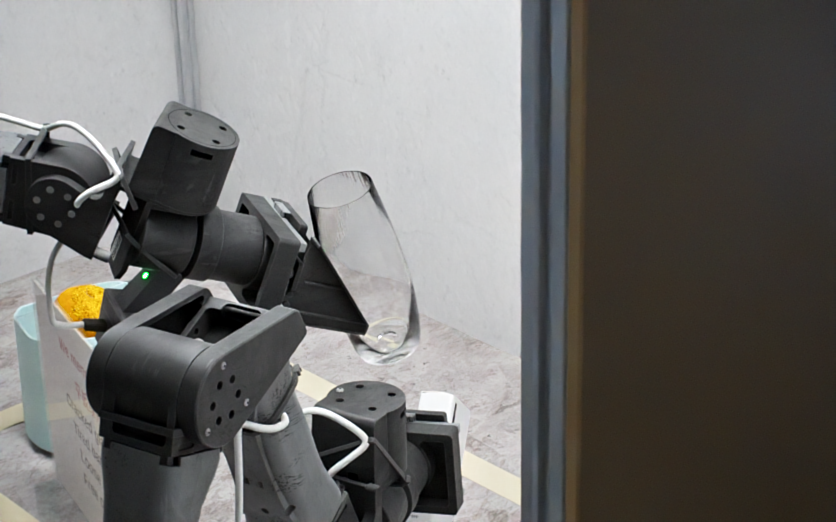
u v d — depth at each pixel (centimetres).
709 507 63.5
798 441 66.3
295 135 217.6
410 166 203.5
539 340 57.4
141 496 115.2
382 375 197.0
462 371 197.3
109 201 139.4
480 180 195.5
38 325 183.1
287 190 222.2
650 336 58.1
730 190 58.7
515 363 198.6
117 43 221.4
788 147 60.3
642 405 59.0
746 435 63.8
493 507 173.1
